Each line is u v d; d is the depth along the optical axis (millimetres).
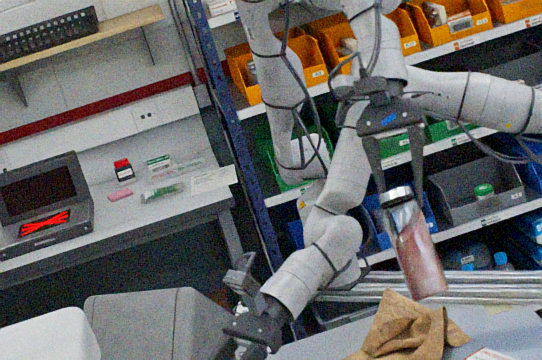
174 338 2713
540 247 3640
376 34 1686
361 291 2287
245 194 3733
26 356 1654
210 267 3955
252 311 1715
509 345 1940
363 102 1842
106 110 3741
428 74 1926
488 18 3379
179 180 3531
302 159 2207
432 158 3917
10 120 3712
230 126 3336
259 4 1978
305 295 1742
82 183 3472
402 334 2065
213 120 3815
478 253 3770
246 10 2005
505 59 3860
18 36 3607
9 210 3458
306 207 2274
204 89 3741
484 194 3556
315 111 2072
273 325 1688
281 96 2119
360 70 1635
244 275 1667
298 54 3528
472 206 3536
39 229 3313
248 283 1672
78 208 3409
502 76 3648
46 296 3893
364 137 1705
